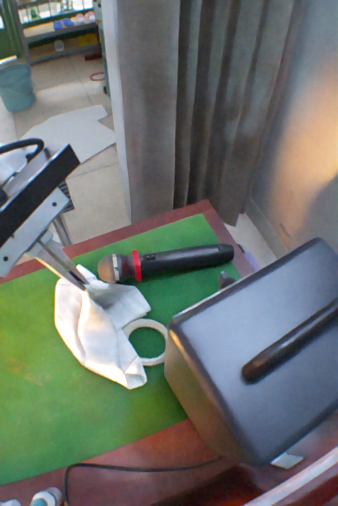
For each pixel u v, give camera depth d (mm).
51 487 390
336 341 261
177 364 301
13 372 481
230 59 920
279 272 297
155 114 944
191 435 443
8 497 373
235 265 604
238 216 1579
